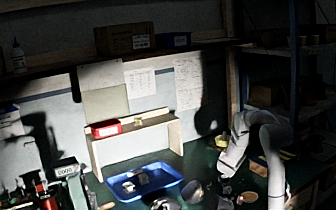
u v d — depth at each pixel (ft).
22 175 4.227
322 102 5.461
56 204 3.540
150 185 4.174
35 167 4.311
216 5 5.314
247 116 2.826
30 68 3.782
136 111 4.978
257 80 6.223
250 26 5.823
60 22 4.066
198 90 5.501
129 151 5.071
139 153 5.176
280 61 6.485
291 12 4.303
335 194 6.849
